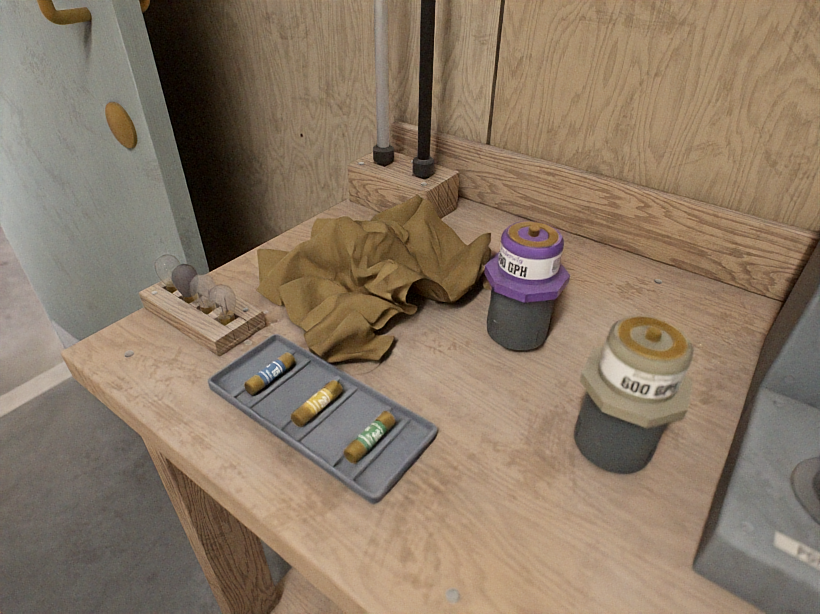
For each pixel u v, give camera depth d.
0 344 1.862
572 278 0.640
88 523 1.340
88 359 0.520
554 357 0.530
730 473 0.379
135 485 1.427
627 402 0.374
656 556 0.371
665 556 0.371
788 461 0.375
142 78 0.690
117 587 1.218
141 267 0.967
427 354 0.531
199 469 0.425
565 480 0.418
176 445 0.441
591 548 0.375
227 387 0.489
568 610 0.342
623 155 0.651
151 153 0.746
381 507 0.398
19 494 1.402
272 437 0.448
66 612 1.174
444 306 0.594
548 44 0.641
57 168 0.970
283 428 0.451
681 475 0.423
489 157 0.744
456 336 0.554
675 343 0.366
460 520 0.391
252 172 1.132
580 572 0.362
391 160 0.757
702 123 0.584
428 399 0.484
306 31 0.856
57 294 1.381
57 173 0.982
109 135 0.792
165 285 0.582
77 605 1.186
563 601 0.347
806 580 0.311
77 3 0.671
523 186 0.734
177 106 1.181
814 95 0.515
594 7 0.592
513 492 0.410
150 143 0.734
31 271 1.419
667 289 0.625
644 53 0.584
